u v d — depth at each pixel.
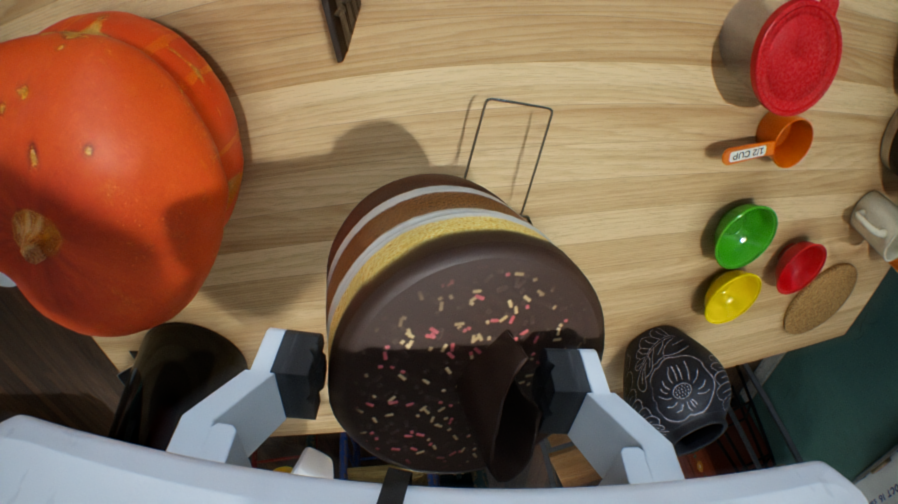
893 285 1.543
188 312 0.542
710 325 0.708
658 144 0.465
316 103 0.394
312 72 0.374
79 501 0.058
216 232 0.304
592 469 2.039
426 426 0.131
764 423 2.570
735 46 0.391
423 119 0.420
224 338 0.577
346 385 0.118
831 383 1.971
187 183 0.251
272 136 0.408
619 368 0.748
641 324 0.673
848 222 0.590
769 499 0.071
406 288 0.110
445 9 0.353
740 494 0.072
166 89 0.231
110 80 0.201
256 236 0.481
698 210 0.534
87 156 0.201
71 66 0.189
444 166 0.456
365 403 0.122
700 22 0.373
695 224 0.550
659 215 0.532
